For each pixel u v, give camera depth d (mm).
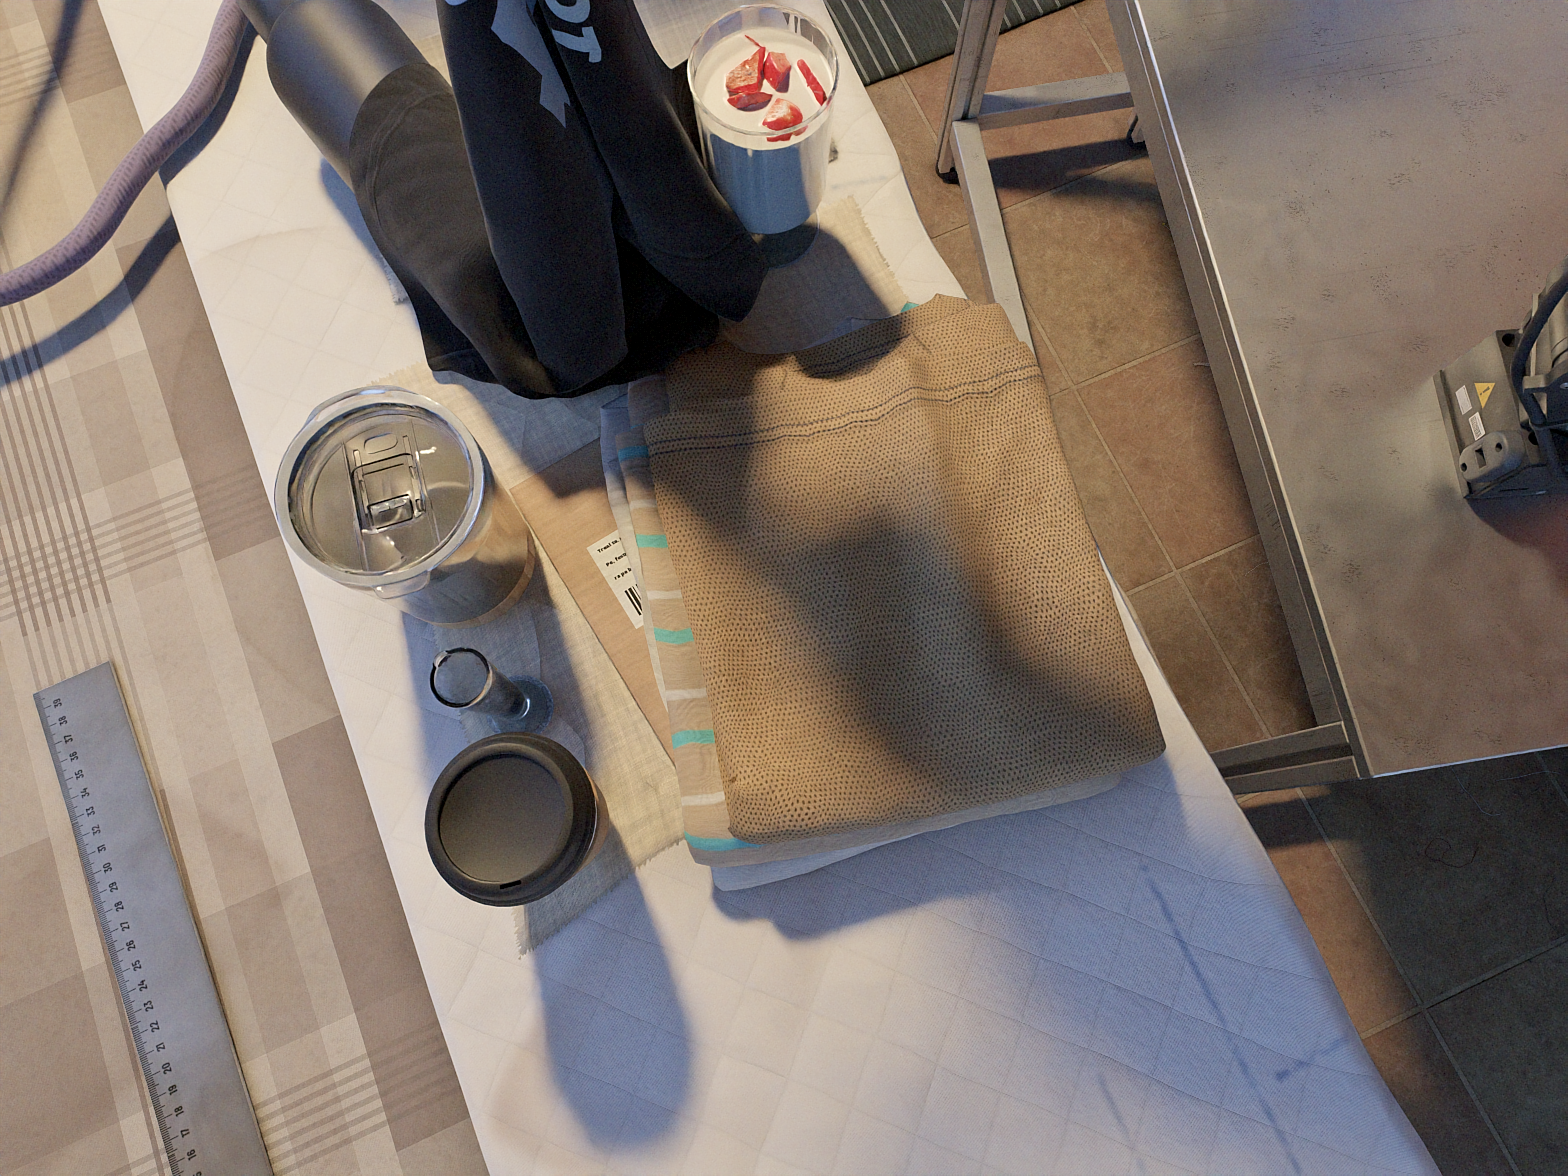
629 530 515
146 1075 492
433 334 563
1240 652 1421
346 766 530
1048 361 1534
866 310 568
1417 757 696
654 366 529
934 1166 464
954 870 495
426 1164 485
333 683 521
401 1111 491
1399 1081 1285
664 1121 469
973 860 496
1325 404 761
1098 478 1487
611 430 535
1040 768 462
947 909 490
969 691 475
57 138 627
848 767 463
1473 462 713
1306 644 751
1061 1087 472
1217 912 490
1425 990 1311
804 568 488
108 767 529
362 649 523
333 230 585
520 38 391
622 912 492
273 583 556
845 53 622
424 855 498
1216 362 816
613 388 557
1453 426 747
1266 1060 473
